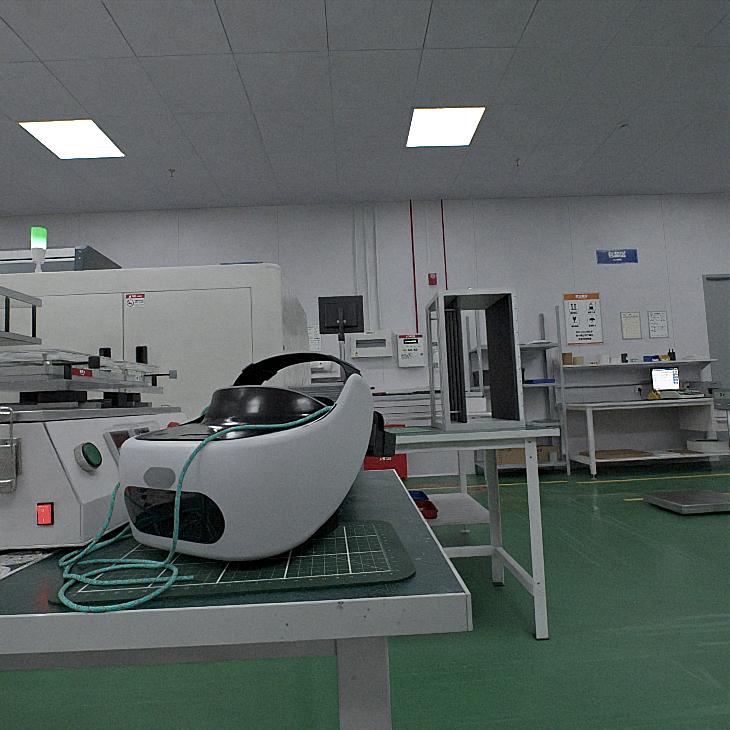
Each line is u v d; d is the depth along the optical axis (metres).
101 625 0.317
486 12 2.910
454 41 3.143
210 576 0.373
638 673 1.477
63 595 0.335
